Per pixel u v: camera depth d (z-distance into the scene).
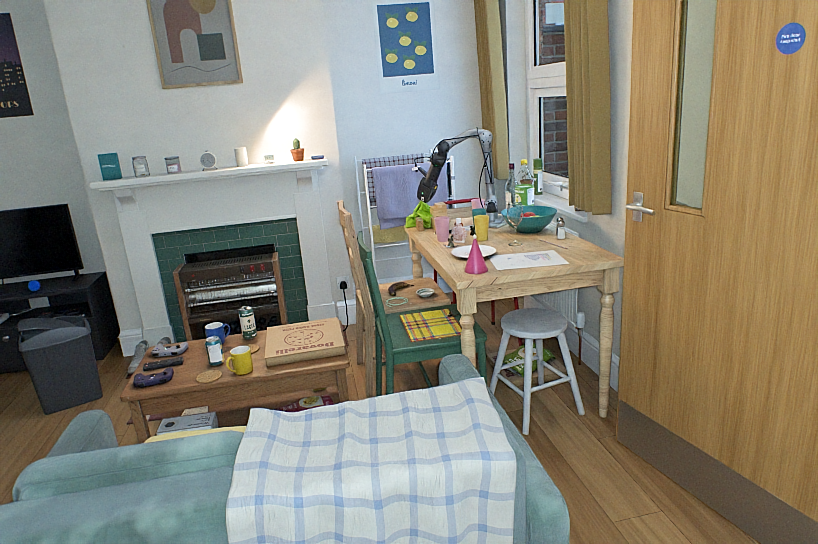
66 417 2.808
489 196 2.893
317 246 3.503
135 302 3.427
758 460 1.666
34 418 2.820
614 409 2.510
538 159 3.338
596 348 2.808
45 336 2.755
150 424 2.687
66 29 2.954
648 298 1.972
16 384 3.214
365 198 3.876
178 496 1.036
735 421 1.719
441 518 1.054
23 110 3.322
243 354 2.169
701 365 1.806
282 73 3.225
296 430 1.199
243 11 3.096
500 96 3.532
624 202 2.417
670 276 1.861
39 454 2.502
